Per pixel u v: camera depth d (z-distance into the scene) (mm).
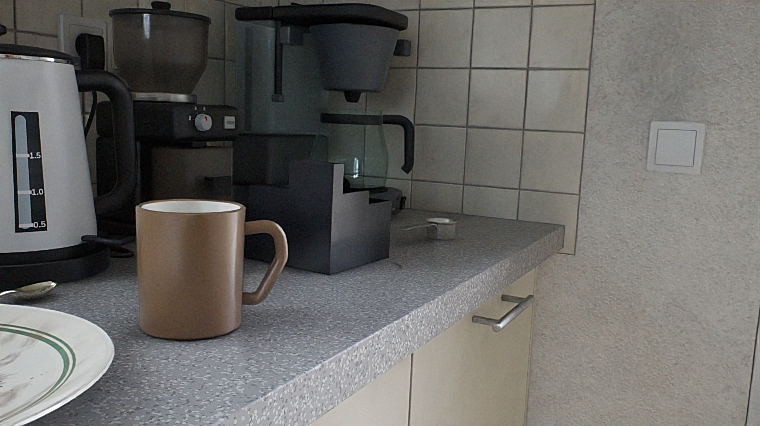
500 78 1188
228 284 518
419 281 722
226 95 1264
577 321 1172
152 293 505
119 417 380
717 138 1046
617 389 1154
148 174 871
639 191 1105
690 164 1055
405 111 1275
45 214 644
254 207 779
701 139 1048
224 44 1250
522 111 1177
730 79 1029
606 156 1122
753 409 1063
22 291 600
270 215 768
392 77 1280
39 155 639
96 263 688
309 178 733
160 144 884
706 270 1072
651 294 1113
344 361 503
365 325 564
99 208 755
